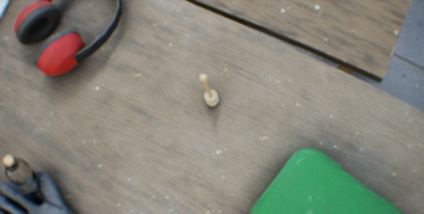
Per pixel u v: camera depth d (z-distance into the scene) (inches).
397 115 27.69
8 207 27.68
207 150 28.46
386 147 27.26
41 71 31.21
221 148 28.40
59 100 30.45
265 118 28.58
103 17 31.74
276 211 24.19
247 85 29.26
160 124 29.22
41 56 28.53
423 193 26.24
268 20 42.45
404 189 26.46
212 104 28.85
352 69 41.36
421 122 27.39
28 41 30.55
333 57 41.02
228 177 27.88
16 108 30.70
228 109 28.99
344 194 24.01
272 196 24.43
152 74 30.16
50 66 28.67
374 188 26.70
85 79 30.63
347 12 41.84
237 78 29.45
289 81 29.03
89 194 28.53
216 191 27.74
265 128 28.42
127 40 31.03
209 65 29.89
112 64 30.69
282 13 42.49
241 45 30.01
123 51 30.85
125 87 30.14
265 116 28.62
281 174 24.83
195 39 30.48
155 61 30.38
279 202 24.30
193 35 30.57
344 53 40.83
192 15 30.97
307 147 27.83
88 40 31.39
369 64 40.30
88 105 30.11
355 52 40.74
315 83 28.81
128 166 28.73
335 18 41.81
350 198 23.92
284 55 29.52
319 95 28.58
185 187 28.01
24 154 29.73
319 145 27.78
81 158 29.21
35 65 31.40
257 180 27.65
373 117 27.83
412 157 26.90
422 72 57.66
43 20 30.79
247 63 29.64
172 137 28.91
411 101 56.84
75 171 29.02
